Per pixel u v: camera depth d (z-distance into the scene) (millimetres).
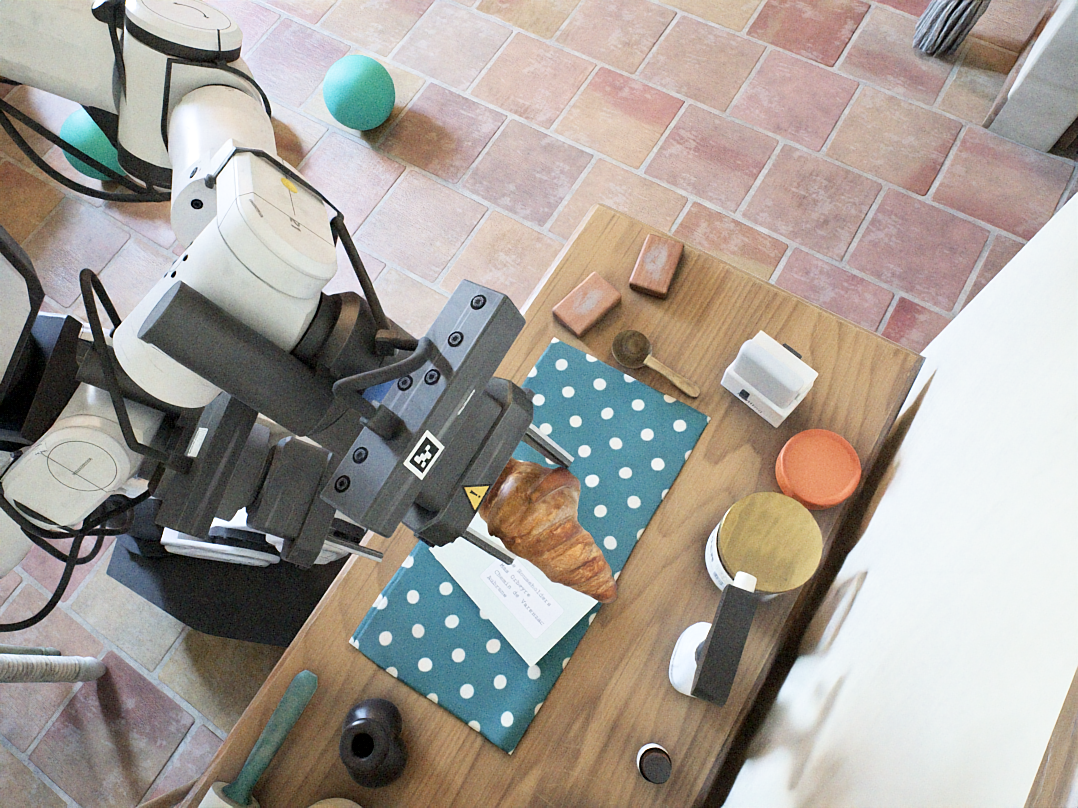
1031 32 1870
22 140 572
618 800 704
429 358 353
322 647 777
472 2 2104
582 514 801
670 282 875
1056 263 607
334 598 794
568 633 759
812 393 828
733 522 671
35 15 536
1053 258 623
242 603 1393
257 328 398
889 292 1684
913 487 664
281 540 980
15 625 613
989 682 345
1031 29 1907
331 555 1012
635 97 1937
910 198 1764
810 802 485
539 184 1868
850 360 837
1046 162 1767
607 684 741
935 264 1699
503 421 498
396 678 760
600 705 734
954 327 871
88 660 1491
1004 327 656
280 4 2168
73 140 1836
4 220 1975
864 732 461
